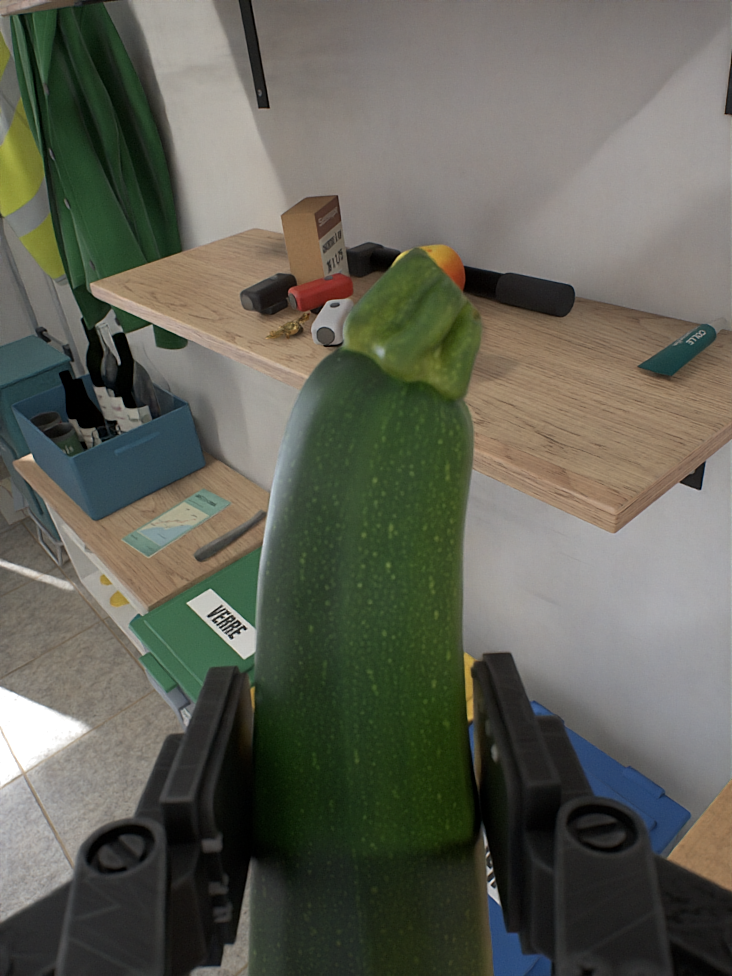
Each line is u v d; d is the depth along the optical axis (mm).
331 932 120
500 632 1127
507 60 676
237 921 119
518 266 778
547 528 933
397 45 767
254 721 131
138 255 1271
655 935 81
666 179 612
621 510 450
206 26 1006
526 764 107
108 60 1172
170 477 1614
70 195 1199
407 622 116
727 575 748
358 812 118
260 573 125
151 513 1538
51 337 2047
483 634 1168
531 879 102
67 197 1198
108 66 1181
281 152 1006
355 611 114
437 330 112
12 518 2461
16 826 1486
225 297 879
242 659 1157
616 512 448
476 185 772
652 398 550
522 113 690
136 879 94
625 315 681
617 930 82
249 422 1496
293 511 117
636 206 644
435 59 738
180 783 108
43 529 2197
